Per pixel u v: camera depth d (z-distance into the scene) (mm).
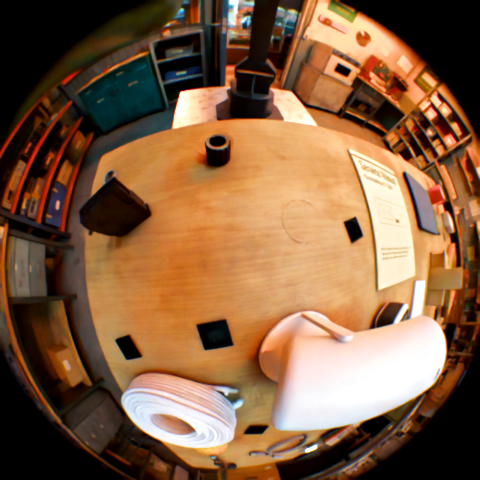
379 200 212
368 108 1268
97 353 730
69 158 815
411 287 195
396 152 1342
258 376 155
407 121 746
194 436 82
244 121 222
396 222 209
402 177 256
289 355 92
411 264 198
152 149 200
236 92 257
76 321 755
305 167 211
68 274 825
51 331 500
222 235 184
